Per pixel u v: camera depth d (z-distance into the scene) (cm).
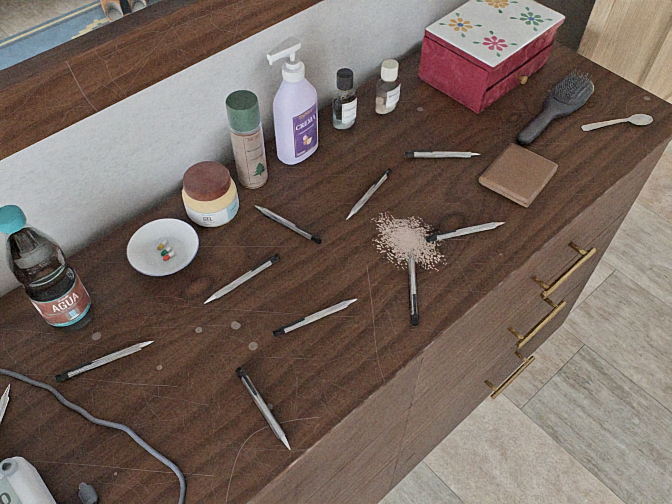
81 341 87.5
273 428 79.1
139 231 96.4
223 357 86.0
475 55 108.8
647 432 165.6
